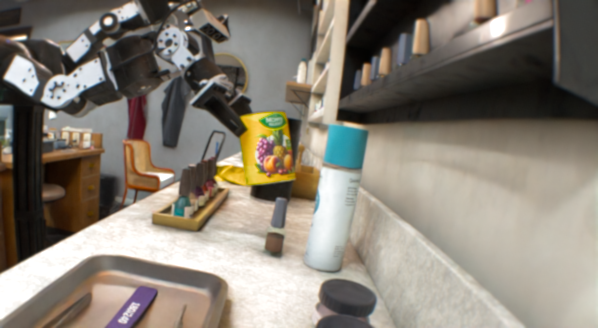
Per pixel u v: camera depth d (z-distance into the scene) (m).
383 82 0.340
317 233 0.407
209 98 0.432
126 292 0.309
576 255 0.107
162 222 0.519
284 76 3.176
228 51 3.241
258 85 3.262
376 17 0.434
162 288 0.326
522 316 0.145
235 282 0.360
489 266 0.193
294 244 0.502
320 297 0.274
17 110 0.722
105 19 0.800
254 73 3.240
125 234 0.466
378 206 0.418
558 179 0.128
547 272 0.130
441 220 0.284
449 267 0.213
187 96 3.465
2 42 0.527
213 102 0.452
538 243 0.142
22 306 0.230
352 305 0.248
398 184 0.421
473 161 0.233
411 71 0.252
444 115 0.284
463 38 0.157
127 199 3.930
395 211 0.420
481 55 0.142
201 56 0.485
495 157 0.199
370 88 0.399
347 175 0.373
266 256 0.443
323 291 0.270
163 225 0.520
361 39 0.563
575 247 0.109
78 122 3.847
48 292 0.258
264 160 0.453
